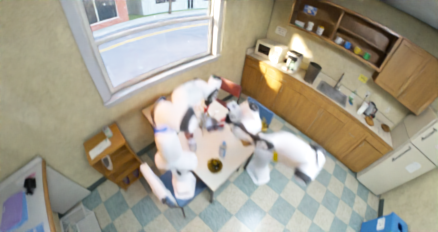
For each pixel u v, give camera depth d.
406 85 1.048
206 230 1.432
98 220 1.254
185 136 1.280
